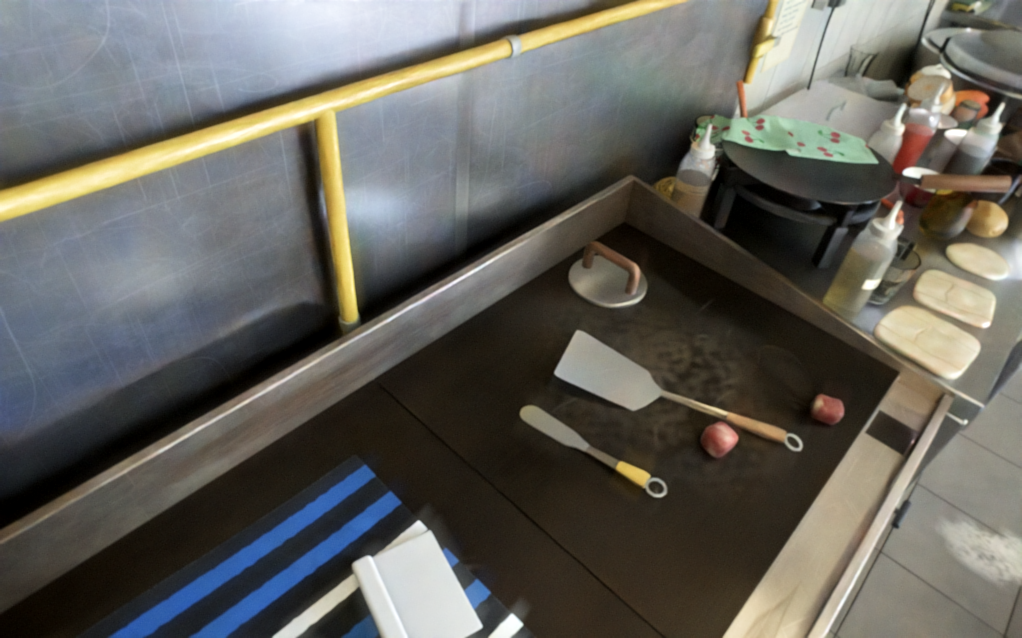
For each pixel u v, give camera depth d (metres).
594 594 0.671
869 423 0.885
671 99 1.231
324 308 0.824
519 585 0.672
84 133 0.512
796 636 0.671
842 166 1.181
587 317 0.995
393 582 0.661
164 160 0.537
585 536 0.720
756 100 1.551
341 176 0.692
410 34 0.700
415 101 0.756
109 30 0.488
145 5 0.497
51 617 0.615
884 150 1.538
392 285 0.902
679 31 1.121
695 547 0.719
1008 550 1.698
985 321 1.060
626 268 1.005
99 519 0.646
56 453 0.643
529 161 0.991
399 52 0.702
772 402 0.890
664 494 0.751
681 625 0.653
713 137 1.232
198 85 0.560
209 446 0.708
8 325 0.545
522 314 0.989
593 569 0.691
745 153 1.184
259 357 0.783
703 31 1.185
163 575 0.652
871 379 0.937
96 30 0.482
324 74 0.647
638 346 0.955
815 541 0.756
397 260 0.882
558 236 1.048
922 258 1.202
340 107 0.643
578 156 1.089
